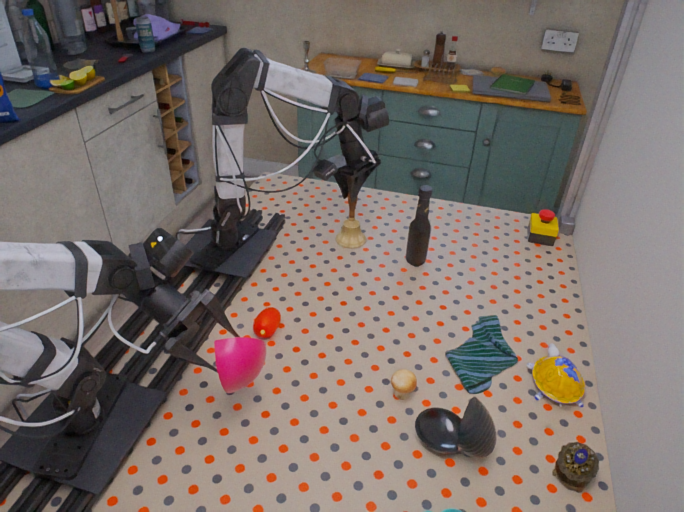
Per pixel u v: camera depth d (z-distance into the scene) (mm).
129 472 803
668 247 769
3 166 1591
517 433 881
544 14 2289
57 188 1830
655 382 727
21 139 1638
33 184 1721
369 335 1067
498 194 2428
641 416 751
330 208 1480
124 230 2258
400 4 2440
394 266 1263
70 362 674
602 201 1169
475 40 2435
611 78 1195
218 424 881
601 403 929
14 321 1748
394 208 1490
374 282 1210
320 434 871
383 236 1370
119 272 716
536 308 1149
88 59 2183
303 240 1344
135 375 933
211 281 1178
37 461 762
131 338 1024
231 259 1209
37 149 1709
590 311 1106
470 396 945
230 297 1134
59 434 802
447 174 2436
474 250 1328
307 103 2436
